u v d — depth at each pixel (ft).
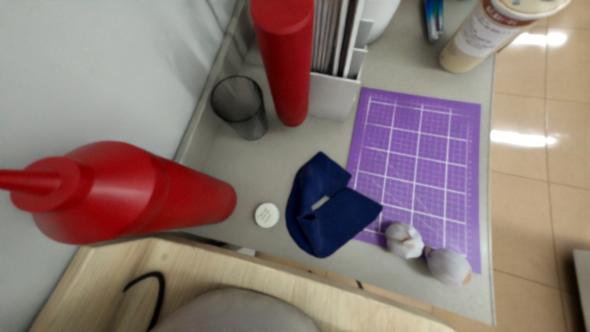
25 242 0.541
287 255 0.983
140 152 0.492
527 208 3.862
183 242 0.884
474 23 1.011
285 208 1.043
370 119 1.162
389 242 0.914
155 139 0.815
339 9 0.628
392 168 1.082
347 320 0.771
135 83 0.692
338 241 0.986
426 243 0.981
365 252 0.980
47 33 0.491
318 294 0.794
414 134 1.131
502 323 3.415
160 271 0.829
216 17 1.024
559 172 4.024
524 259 3.646
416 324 0.766
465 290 0.936
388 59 1.276
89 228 0.428
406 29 1.330
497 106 4.412
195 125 0.965
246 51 1.303
